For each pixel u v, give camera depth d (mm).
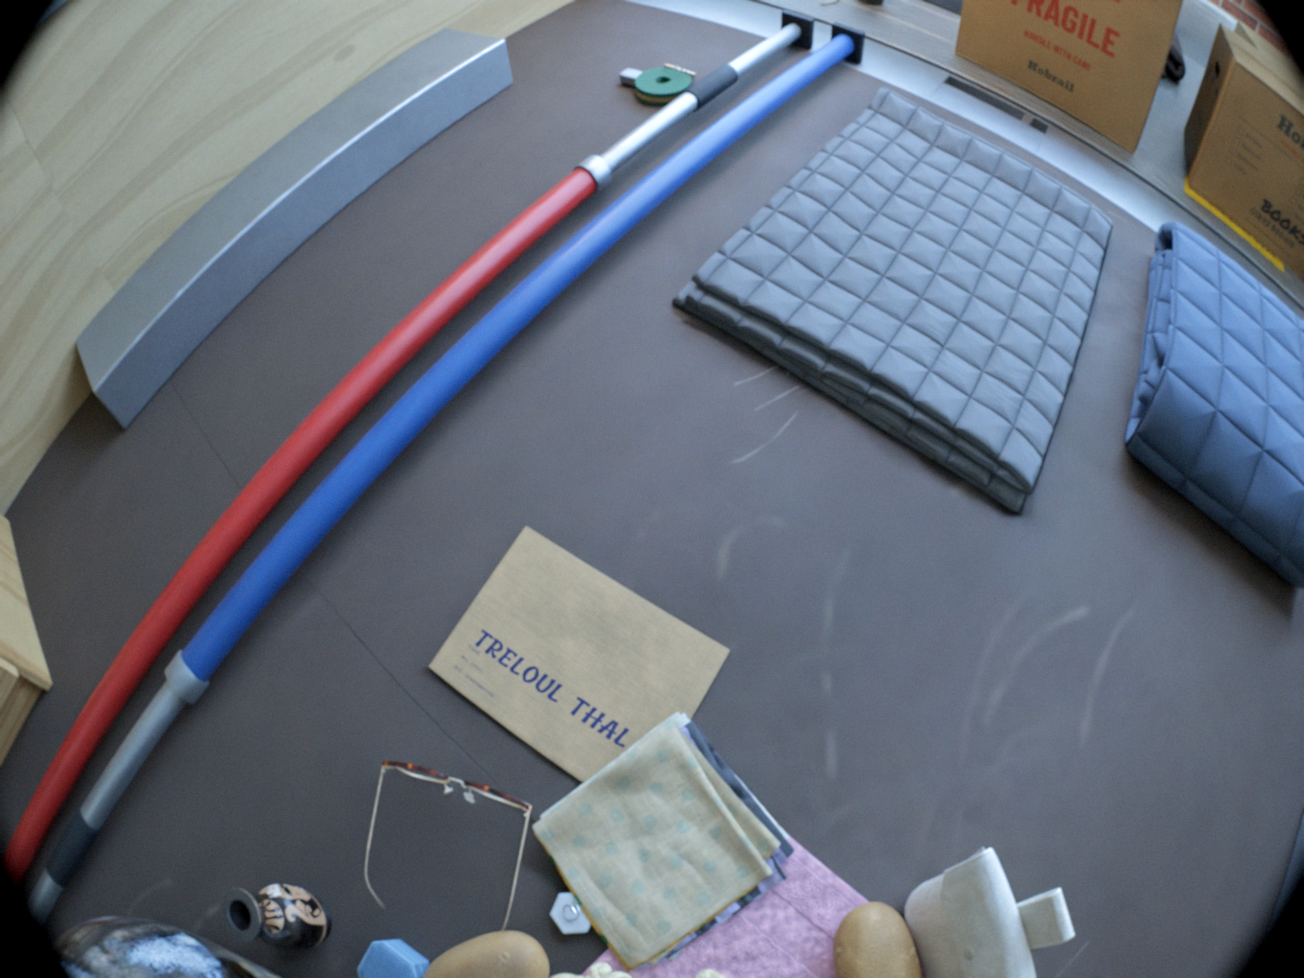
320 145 954
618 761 547
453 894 522
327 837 545
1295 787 454
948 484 697
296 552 650
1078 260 842
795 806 551
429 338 803
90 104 630
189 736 591
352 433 776
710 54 1184
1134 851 477
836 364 752
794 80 1031
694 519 696
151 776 564
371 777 577
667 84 1079
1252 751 494
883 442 728
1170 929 422
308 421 720
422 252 929
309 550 665
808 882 512
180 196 876
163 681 622
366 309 880
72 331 790
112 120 683
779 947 484
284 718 605
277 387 824
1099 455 702
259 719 604
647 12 1312
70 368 814
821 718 589
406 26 1078
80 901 468
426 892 522
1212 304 674
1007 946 354
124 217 794
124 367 770
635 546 685
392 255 933
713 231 907
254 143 954
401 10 1045
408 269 913
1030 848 502
